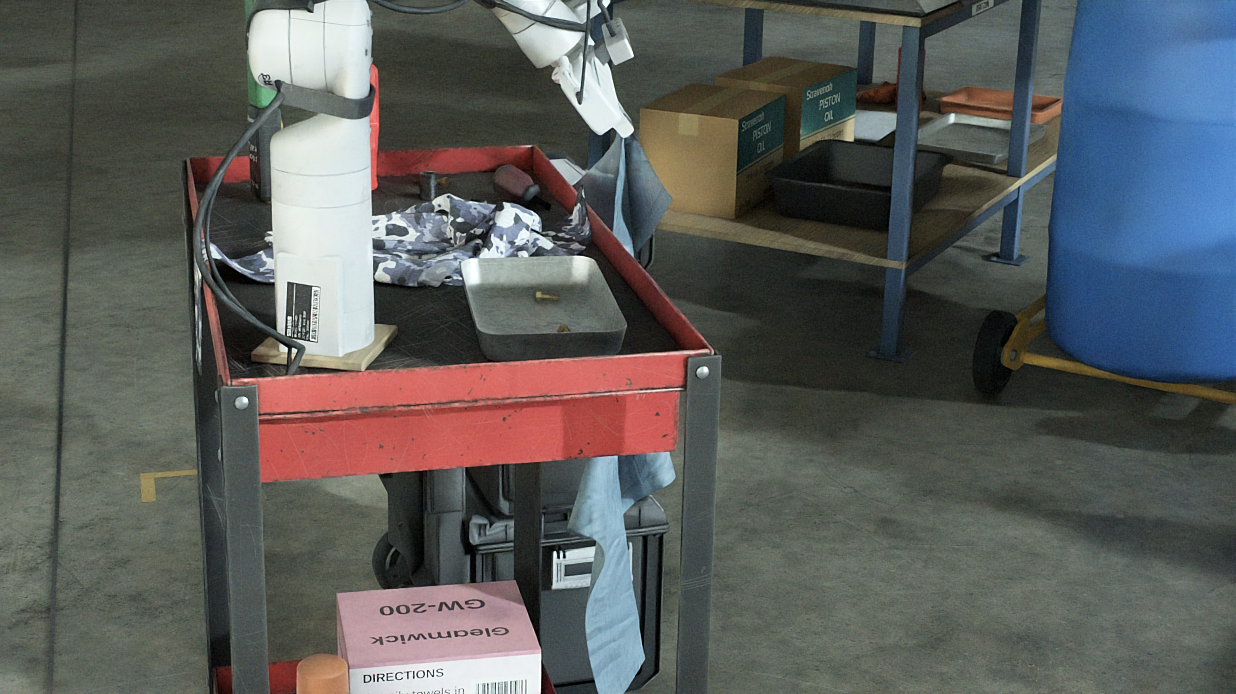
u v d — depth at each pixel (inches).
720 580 133.64
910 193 171.79
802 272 200.07
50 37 306.74
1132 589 133.77
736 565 135.88
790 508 145.09
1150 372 162.06
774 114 190.86
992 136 218.85
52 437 154.66
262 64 69.33
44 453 151.61
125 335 177.49
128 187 224.85
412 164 99.11
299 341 72.79
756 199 189.87
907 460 154.20
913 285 196.81
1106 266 161.05
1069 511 145.72
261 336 75.85
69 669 120.16
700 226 182.44
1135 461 155.07
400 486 125.12
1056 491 149.15
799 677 121.28
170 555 135.34
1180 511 146.18
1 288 189.34
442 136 251.39
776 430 159.50
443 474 110.97
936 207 190.56
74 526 139.37
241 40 307.95
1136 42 155.11
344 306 72.52
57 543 136.68
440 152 99.26
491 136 251.99
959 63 303.71
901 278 173.84
